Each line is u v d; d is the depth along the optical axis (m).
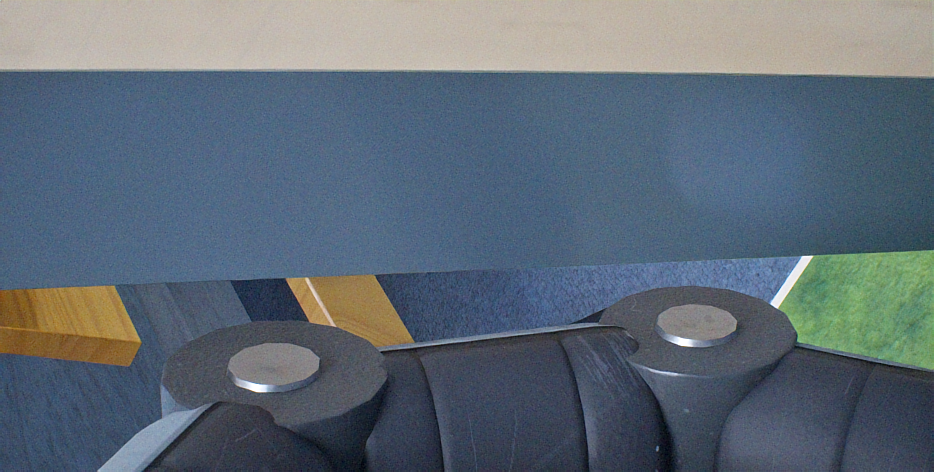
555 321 2.057
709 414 0.181
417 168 0.230
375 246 0.234
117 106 0.209
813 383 0.180
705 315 0.187
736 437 0.180
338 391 0.175
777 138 0.250
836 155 0.256
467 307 2.160
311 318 1.697
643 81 0.235
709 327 0.185
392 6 0.205
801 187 0.257
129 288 2.412
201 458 0.165
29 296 1.458
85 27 0.192
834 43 0.233
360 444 0.175
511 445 0.177
